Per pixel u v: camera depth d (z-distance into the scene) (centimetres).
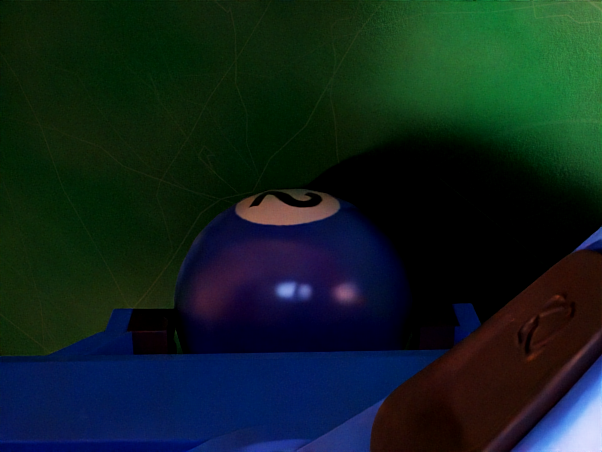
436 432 10.7
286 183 29.0
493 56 26.3
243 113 28.5
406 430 10.9
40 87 29.7
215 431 19.3
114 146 29.8
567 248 27.8
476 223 28.2
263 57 27.7
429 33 26.4
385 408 11.5
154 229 30.6
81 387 20.8
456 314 26.7
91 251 31.4
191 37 28.0
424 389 11.4
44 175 30.8
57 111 29.8
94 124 29.7
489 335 11.4
